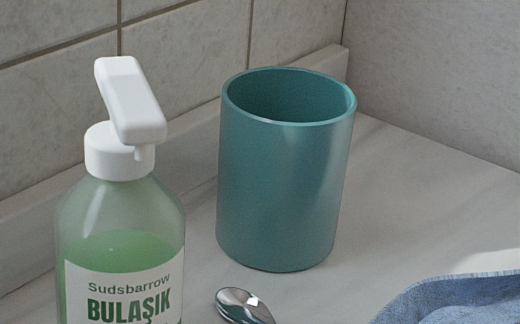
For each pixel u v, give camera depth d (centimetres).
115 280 47.6
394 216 71.9
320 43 85.2
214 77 73.5
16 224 58.0
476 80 81.2
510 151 81.7
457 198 75.1
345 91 63.4
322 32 84.8
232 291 60.8
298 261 63.8
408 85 85.7
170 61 68.1
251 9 74.2
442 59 82.5
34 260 60.6
